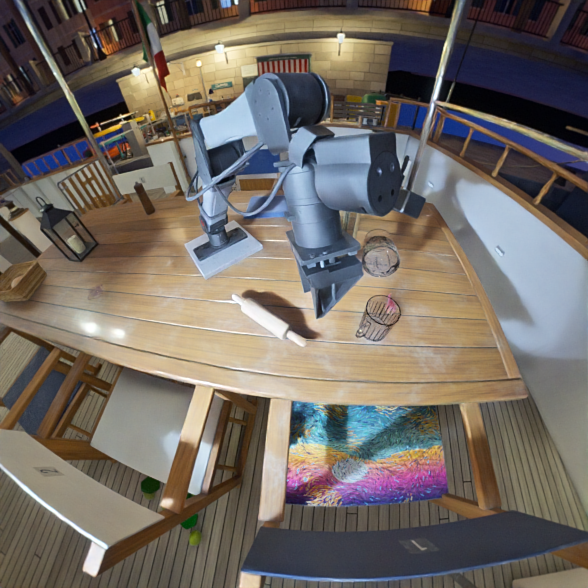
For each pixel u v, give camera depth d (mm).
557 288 787
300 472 533
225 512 745
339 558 203
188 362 476
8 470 212
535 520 204
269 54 4678
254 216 826
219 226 646
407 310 537
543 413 835
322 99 170
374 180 148
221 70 5082
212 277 642
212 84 5423
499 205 1091
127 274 680
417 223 787
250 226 798
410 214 212
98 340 515
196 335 521
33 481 222
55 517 635
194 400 496
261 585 164
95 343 507
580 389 658
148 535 250
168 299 597
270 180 2049
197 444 430
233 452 925
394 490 476
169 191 2808
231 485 698
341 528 691
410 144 1921
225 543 659
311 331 517
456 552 181
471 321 501
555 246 775
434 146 1549
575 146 308
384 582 534
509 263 1090
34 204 2967
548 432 782
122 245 801
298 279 620
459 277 601
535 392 905
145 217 935
